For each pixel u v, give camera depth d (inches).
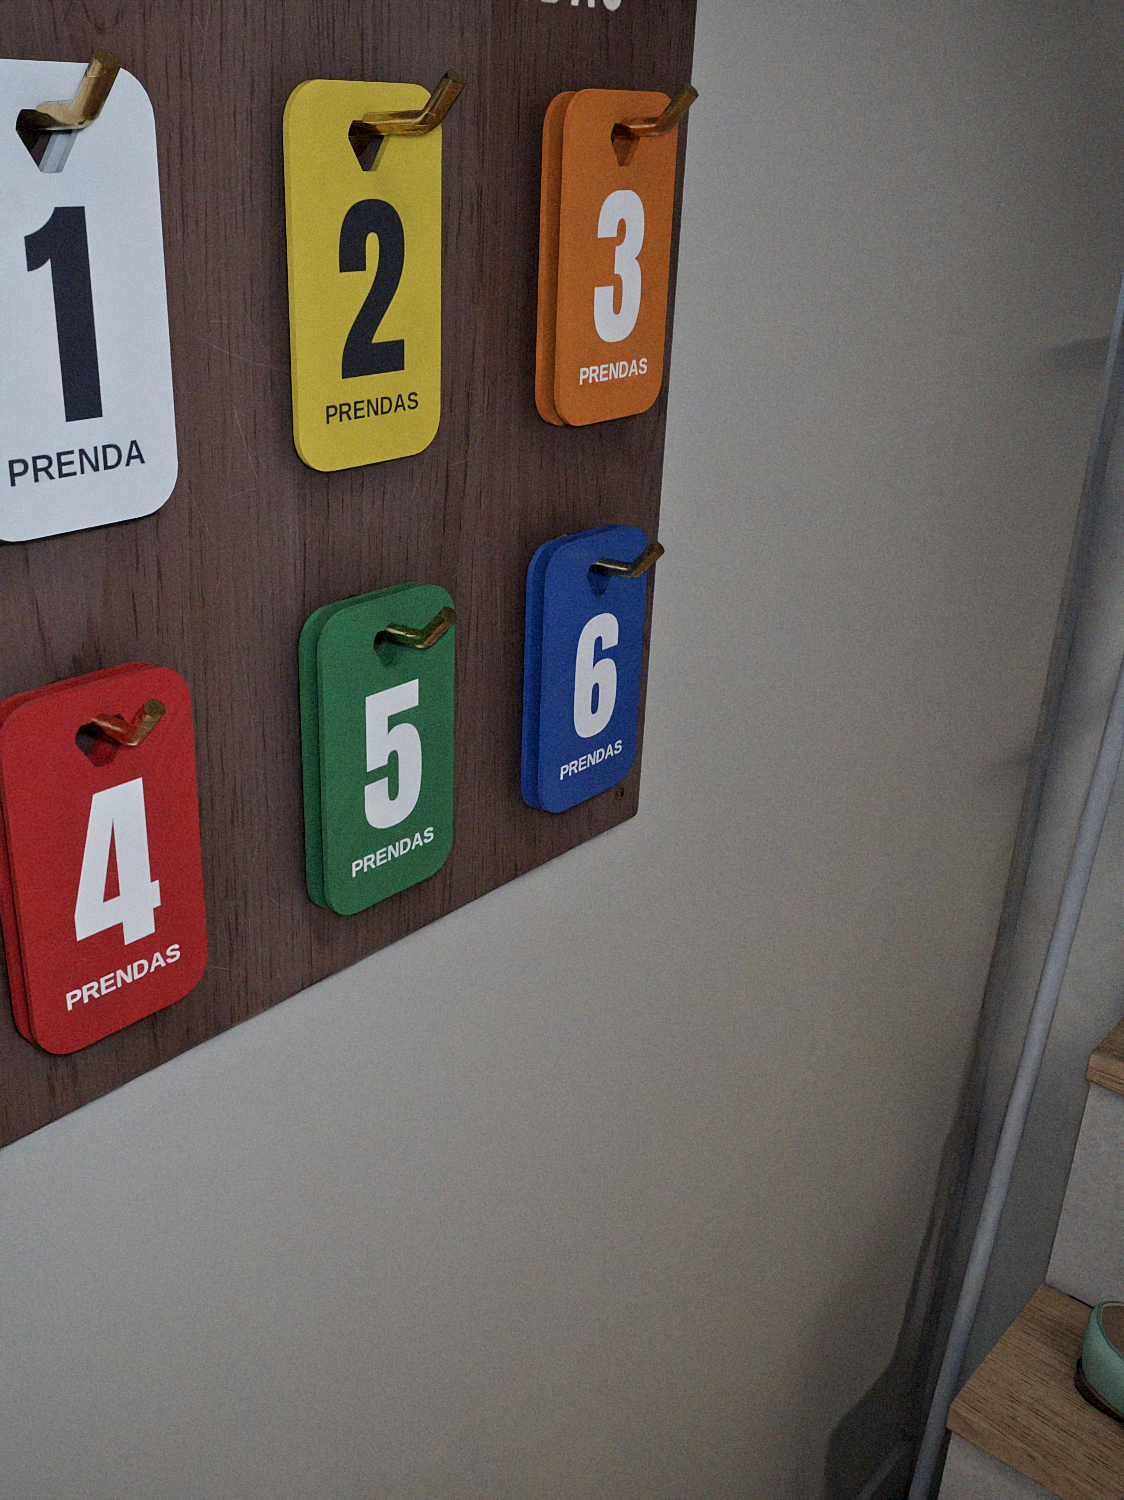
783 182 28.60
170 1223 23.92
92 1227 22.60
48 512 16.66
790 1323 47.84
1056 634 47.84
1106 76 38.47
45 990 18.63
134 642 19.23
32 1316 22.19
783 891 37.93
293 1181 26.03
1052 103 36.52
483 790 25.90
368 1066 26.72
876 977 44.70
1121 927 50.59
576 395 23.23
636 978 33.35
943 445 37.46
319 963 23.90
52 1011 18.81
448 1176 29.81
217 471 19.45
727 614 31.74
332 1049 25.79
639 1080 34.91
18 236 15.47
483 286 22.24
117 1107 22.27
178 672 19.93
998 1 32.96
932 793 43.82
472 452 23.13
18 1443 22.74
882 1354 56.80
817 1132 44.72
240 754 21.23
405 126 18.53
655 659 30.08
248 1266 25.76
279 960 23.14
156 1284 24.09
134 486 17.44
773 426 30.93
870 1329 54.68
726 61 26.14
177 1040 21.95
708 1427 44.95
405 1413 31.21
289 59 18.43
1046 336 40.41
